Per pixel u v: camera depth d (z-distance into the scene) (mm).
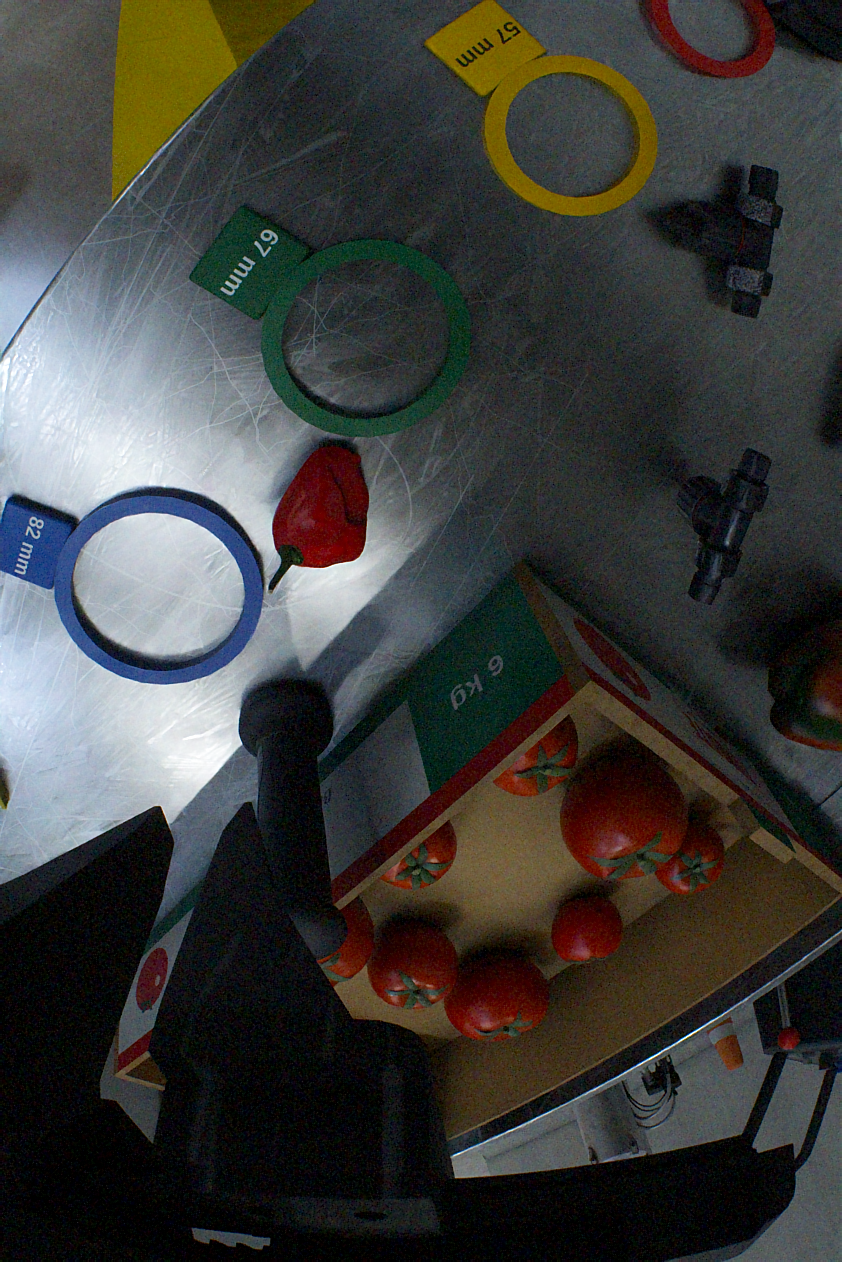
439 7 212
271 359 283
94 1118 72
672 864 457
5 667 342
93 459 296
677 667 418
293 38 212
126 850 130
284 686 372
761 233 265
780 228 283
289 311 278
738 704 444
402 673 386
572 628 327
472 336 297
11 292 969
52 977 102
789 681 393
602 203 265
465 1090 572
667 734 317
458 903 495
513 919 518
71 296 255
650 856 409
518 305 292
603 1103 1759
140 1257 51
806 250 290
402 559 350
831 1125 1933
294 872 290
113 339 269
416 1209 60
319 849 308
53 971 103
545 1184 75
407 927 480
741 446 345
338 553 317
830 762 499
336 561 322
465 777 311
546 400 318
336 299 279
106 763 386
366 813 352
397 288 281
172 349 277
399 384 304
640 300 298
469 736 323
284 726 361
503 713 314
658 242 283
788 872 472
